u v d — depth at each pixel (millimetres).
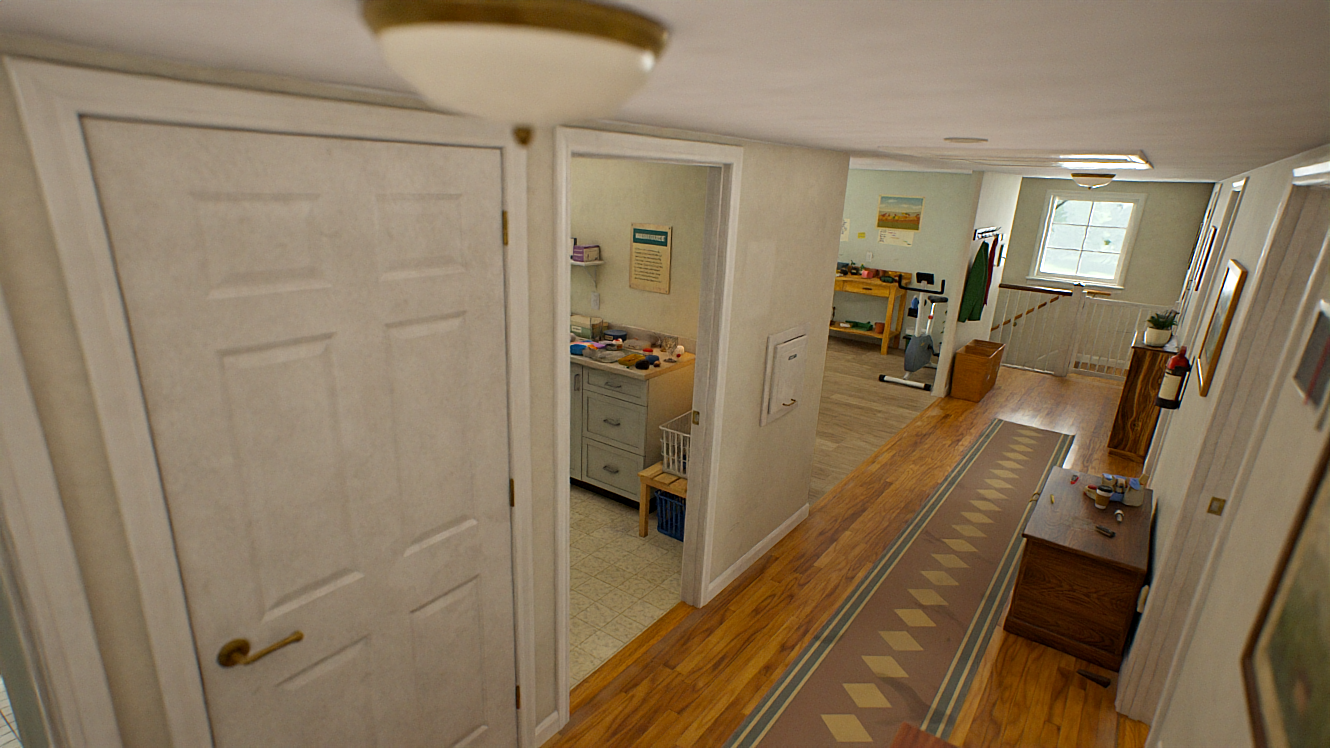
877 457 5195
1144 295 7920
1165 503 3140
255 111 1269
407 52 609
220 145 1248
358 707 1786
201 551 1379
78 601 1217
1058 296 8355
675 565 3647
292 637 1525
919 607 3376
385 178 1518
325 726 1716
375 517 1696
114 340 1176
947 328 6553
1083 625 3028
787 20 624
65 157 1077
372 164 1487
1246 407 2303
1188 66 775
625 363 3949
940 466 5086
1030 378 7566
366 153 1471
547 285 1996
